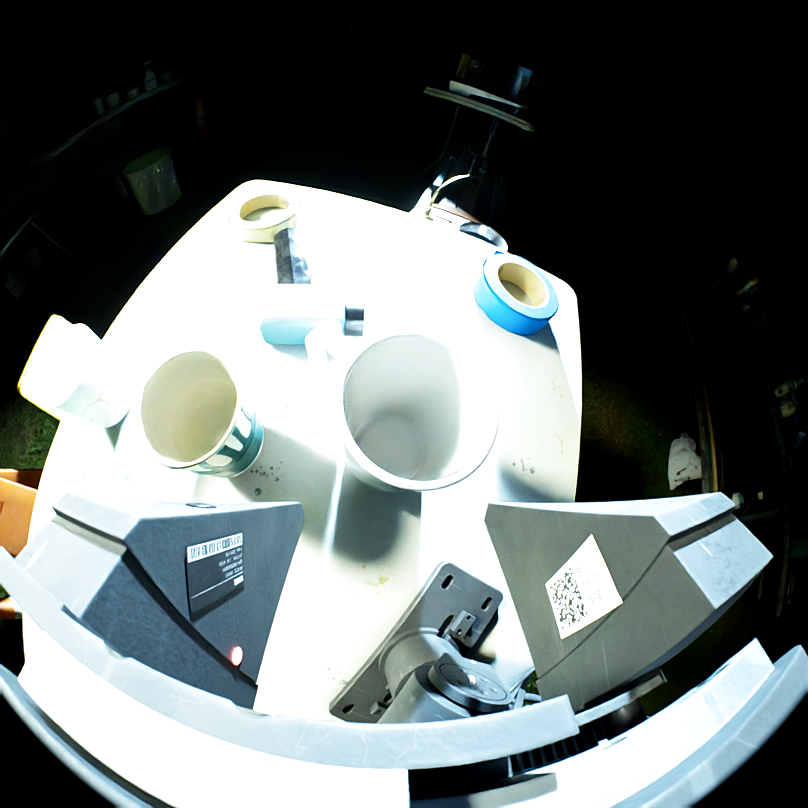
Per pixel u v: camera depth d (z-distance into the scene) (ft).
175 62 6.388
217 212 1.112
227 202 1.149
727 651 2.697
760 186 6.374
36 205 2.854
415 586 0.743
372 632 0.669
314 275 0.950
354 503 0.800
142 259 3.522
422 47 11.462
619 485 3.804
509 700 0.308
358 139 6.005
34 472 1.163
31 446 2.053
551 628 0.183
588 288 5.312
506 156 7.681
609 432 4.116
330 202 1.253
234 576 0.181
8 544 0.660
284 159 5.198
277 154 5.142
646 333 5.347
